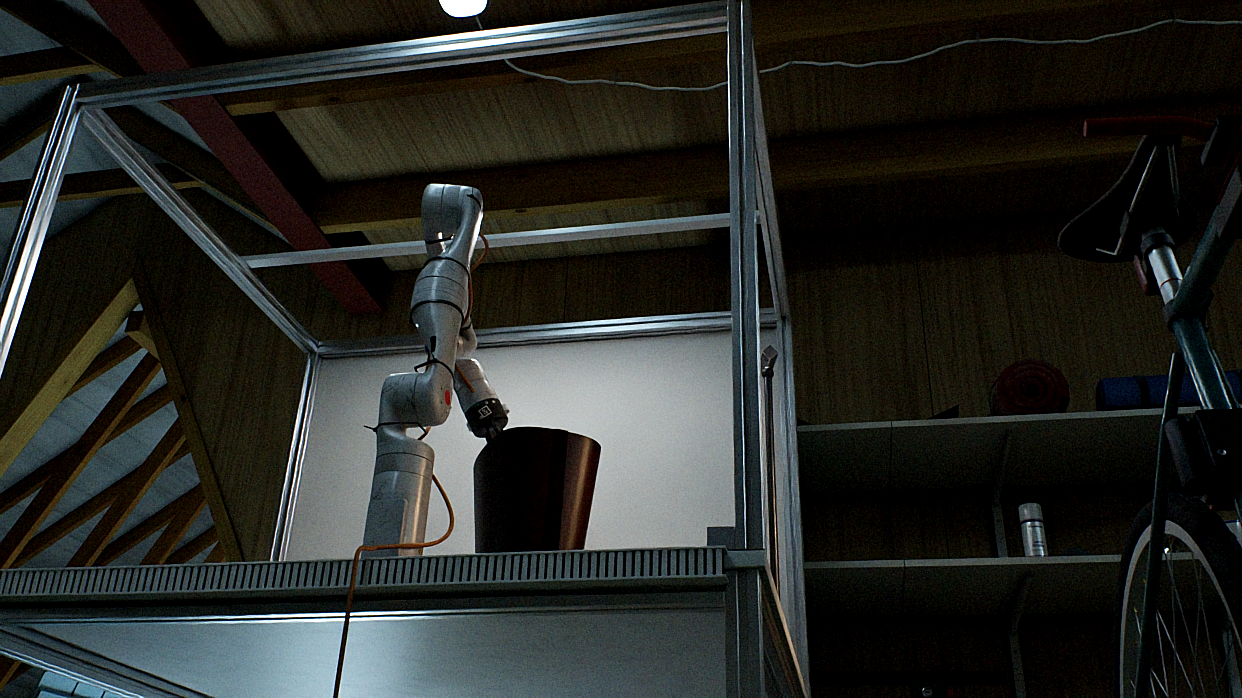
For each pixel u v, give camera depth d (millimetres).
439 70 2996
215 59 3163
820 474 3285
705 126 3367
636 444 2932
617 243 3956
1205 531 1114
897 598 3049
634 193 3425
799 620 2599
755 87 2159
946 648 3163
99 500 5431
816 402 3583
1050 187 3585
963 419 2933
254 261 2872
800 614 2604
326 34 3076
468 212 2022
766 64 3121
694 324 3016
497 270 4080
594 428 2980
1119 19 2924
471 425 2164
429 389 1795
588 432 2978
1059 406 3120
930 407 3498
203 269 4367
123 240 4524
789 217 3778
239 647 2081
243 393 4058
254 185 3410
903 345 3613
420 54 2110
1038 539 2827
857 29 2767
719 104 3276
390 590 1610
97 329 4368
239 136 3198
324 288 4204
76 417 5005
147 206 4583
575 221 3841
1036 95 3200
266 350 4126
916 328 3631
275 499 3828
